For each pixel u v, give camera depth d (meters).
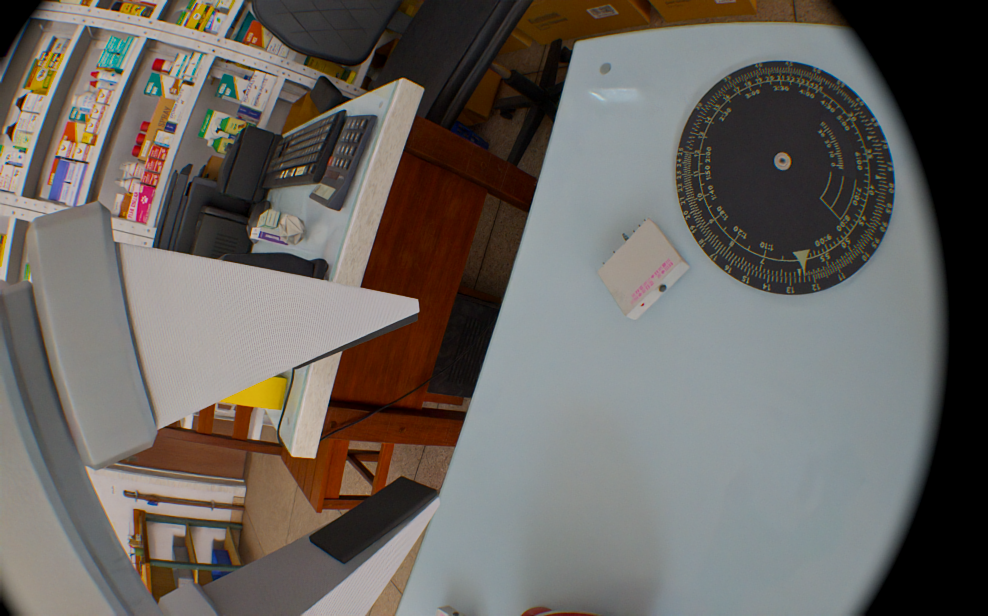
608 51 0.311
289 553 0.093
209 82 2.529
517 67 1.612
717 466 0.207
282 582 0.084
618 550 0.243
